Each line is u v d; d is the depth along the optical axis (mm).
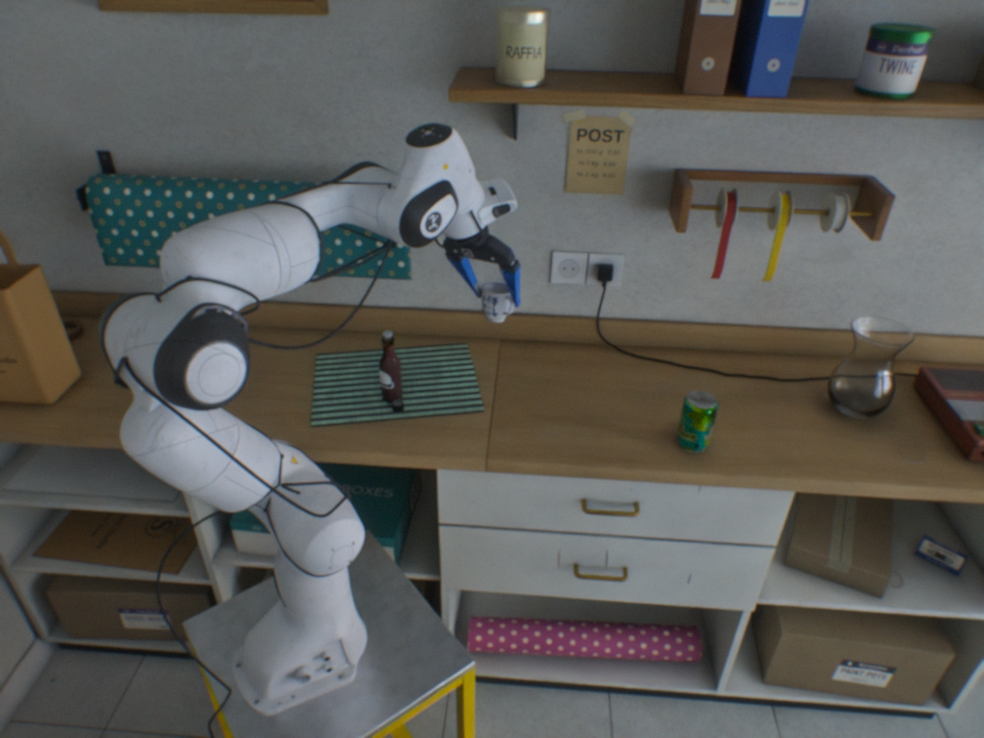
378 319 1778
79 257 1772
